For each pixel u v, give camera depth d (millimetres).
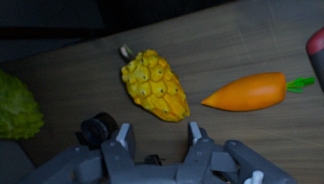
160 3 1065
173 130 383
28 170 778
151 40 315
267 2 247
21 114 420
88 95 411
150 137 410
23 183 99
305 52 258
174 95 304
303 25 246
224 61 294
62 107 452
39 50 790
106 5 1036
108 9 1047
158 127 391
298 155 325
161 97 296
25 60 421
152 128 397
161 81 286
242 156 127
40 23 789
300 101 286
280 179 106
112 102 399
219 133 353
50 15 818
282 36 258
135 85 286
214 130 353
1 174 711
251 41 271
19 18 732
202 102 304
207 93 325
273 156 340
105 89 389
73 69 392
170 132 387
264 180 112
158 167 116
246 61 284
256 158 126
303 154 322
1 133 430
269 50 269
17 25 728
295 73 272
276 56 270
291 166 339
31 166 786
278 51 267
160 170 114
